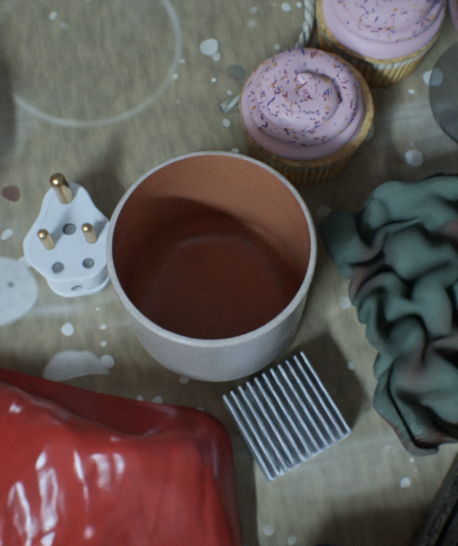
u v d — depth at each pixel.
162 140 0.426
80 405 0.380
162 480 0.334
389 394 0.370
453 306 0.381
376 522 0.368
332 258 0.382
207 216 0.401
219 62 0.440
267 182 0.344
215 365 0.343
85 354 0.391
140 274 0.398
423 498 0.371
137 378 0.388
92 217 0.392
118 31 0.446
